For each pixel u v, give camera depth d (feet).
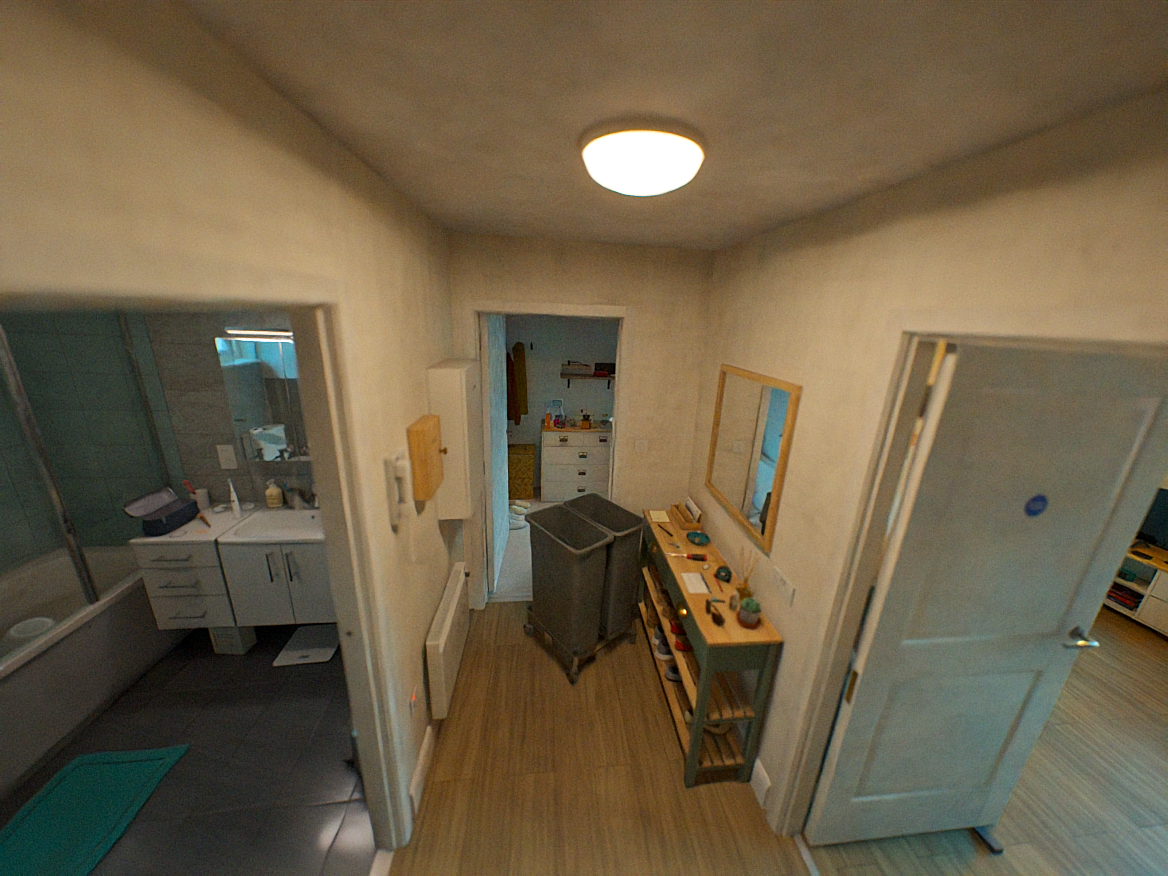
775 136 2.866
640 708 7.122
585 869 5.020
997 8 1.647
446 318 7.033
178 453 7.554
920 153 3.025
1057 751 6.736
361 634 4.138
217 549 6.799
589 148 3.011
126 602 6.873
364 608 4.100
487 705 7.040
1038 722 5.105
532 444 15.261
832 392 4.514
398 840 5.103
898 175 3.476
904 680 4.647
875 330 3.935
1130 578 9.977
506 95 2.497
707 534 7.903
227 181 2.183
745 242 6.530
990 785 5.388
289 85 2.506
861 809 5.217
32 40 1.352
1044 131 2.612
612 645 8.455
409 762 5.330
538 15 1.811
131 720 6.505
